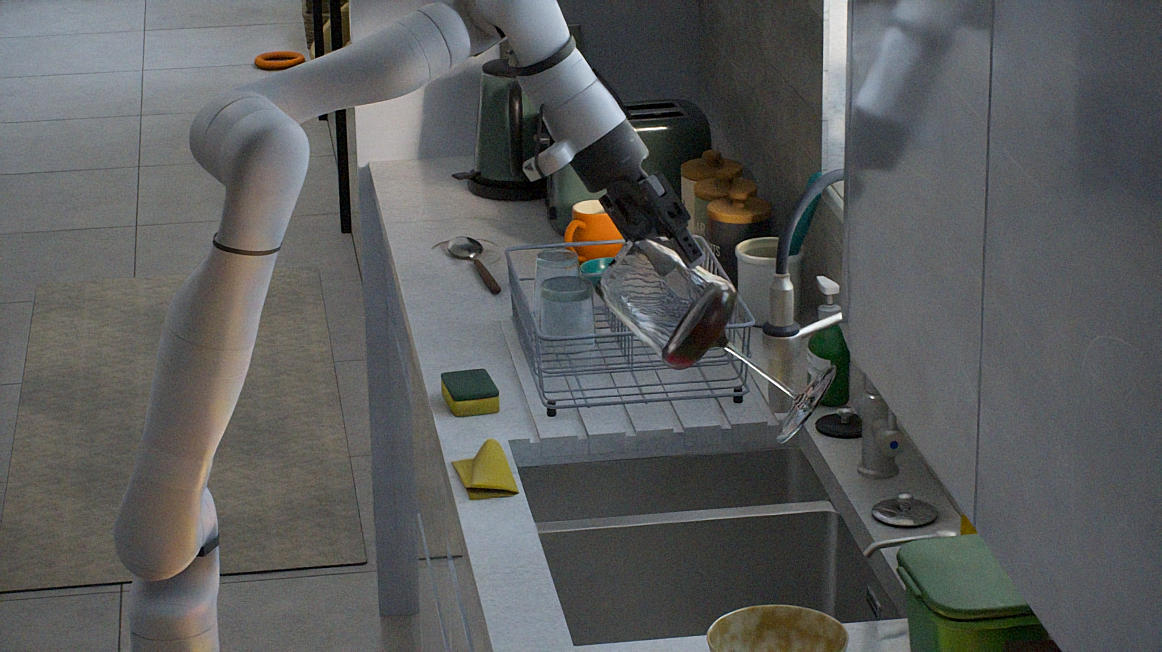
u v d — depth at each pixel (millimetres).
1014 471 1810
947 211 1934
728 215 3921
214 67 9100
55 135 8309
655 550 3318
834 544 3343
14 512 5509
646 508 3527
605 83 2669
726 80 4498
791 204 4047
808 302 3957
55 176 7876
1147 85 1501
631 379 3667
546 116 2652
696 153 4242
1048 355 1717
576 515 3515
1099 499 1634
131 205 7582
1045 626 1762
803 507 3343
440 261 4175
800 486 3534
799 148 3965
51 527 5433
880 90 2106
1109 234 1583
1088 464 1650
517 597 3017
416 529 4369
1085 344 1641
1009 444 1817
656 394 3612
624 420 3540
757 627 2835
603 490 3510
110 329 6570
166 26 9697
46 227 7398
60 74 9048
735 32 4393
